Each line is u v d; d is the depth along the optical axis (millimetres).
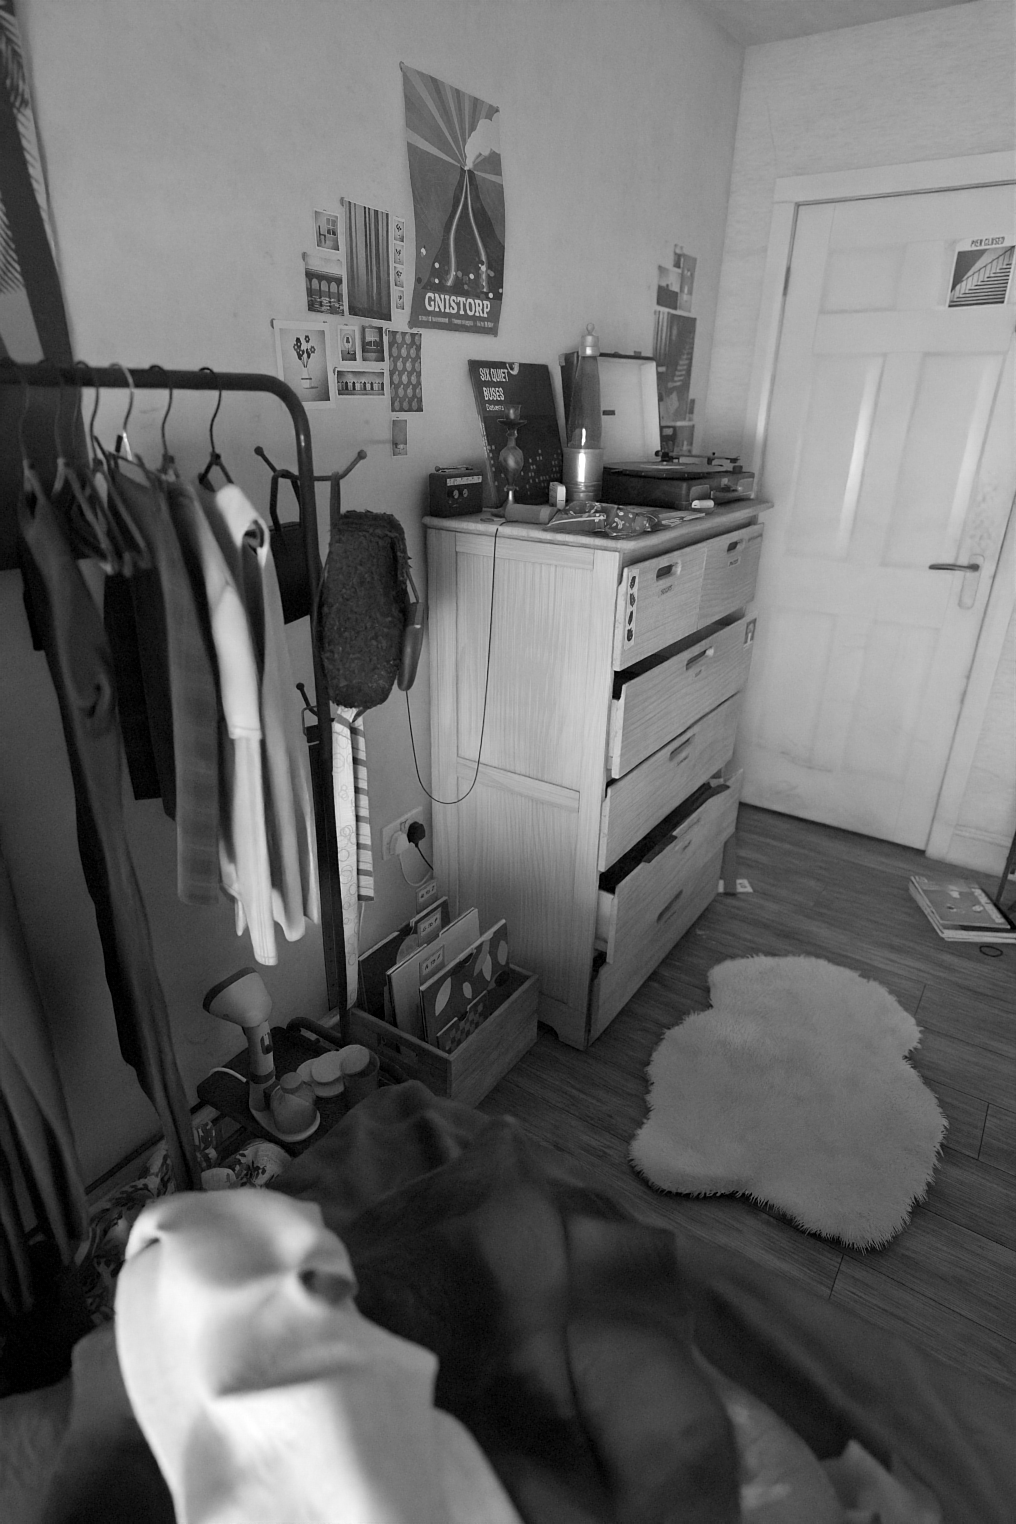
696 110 2413
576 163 2008
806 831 3189
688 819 2180
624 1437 731
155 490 926
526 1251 842
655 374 2286
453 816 2077
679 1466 715
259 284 1381
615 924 1910
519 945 2105
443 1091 1831
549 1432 745
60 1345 1101
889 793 3047
